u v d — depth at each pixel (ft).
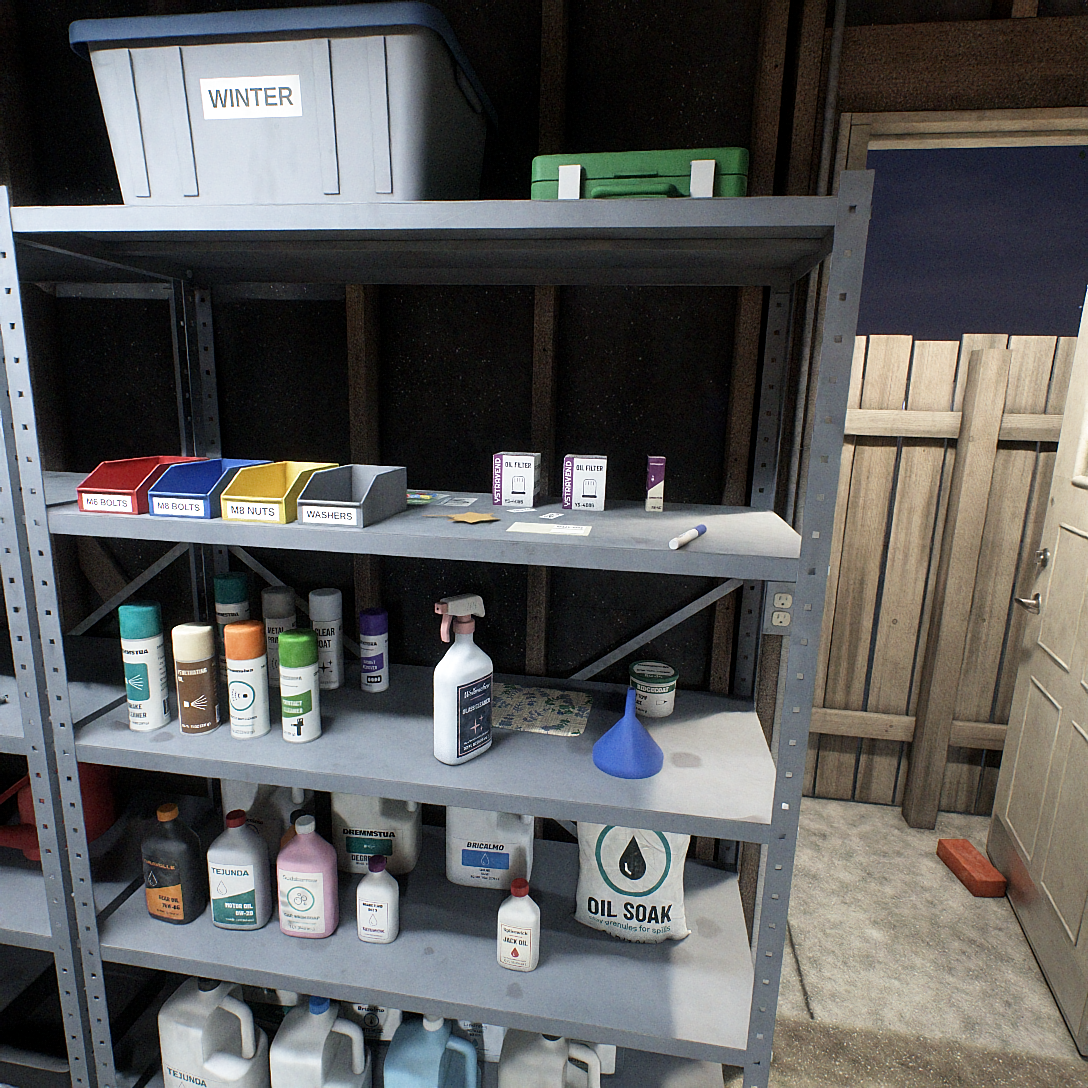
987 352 7.263
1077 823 5.876
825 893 7.243
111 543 5.696
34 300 5.142
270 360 5.163
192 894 4.218
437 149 3.283
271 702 4.365
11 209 3.235
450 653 3.652
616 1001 3.781
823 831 8.297
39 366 5.216
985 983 6.165
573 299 4.735
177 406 5.352
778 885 3.298
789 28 4.223
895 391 7.884
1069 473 6.707
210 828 5.164
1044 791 6.553
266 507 3.400
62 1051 4.928
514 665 5.342
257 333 5.135
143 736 3.896
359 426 4.849
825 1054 5.446
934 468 7.979
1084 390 6.554
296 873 4.054
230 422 5.310
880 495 8.140
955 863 7.577
